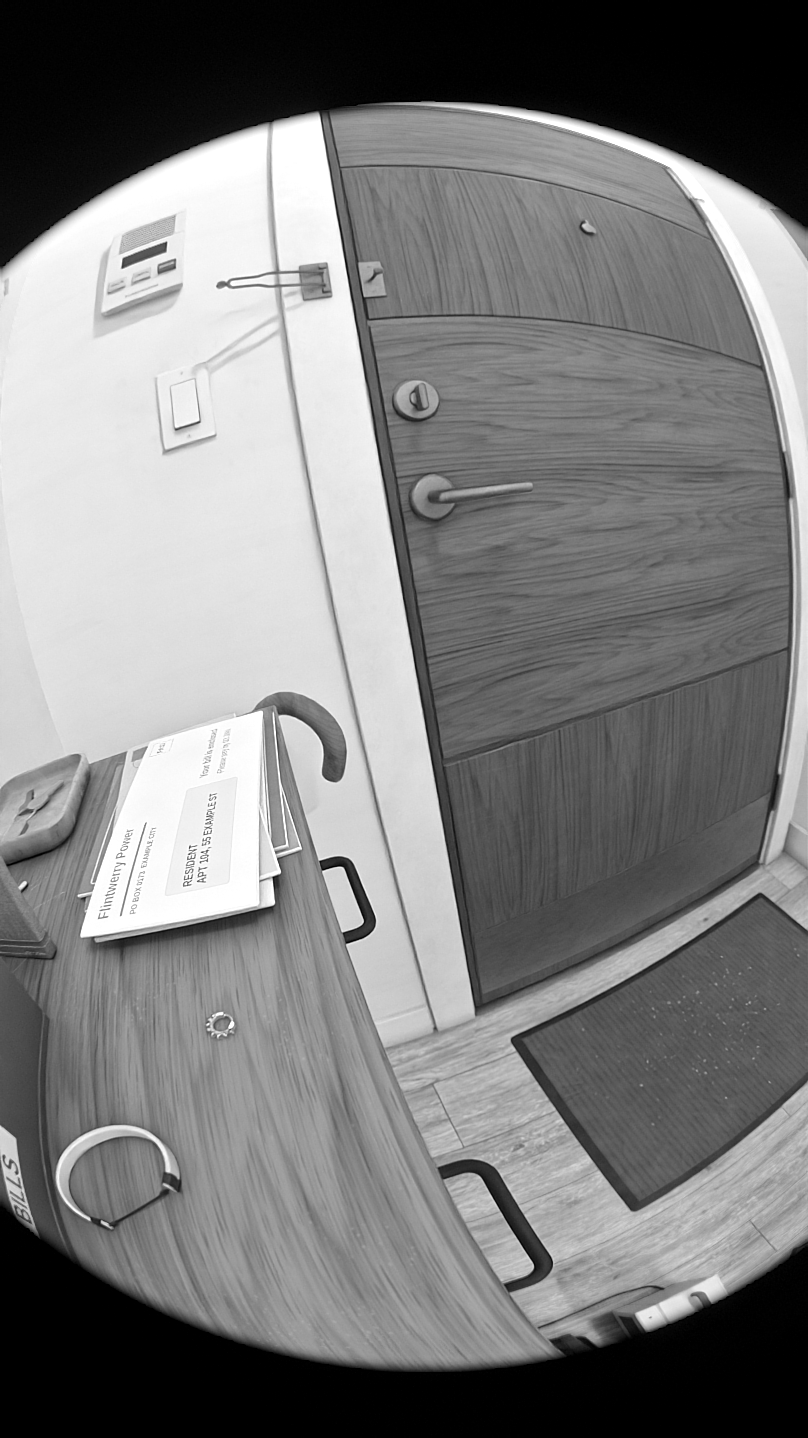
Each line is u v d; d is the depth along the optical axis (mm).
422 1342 55
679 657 935
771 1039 830
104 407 495
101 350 451
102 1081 160
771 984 960
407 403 625
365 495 650
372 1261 96
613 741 952
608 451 743
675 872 1169
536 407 684
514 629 808
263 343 535
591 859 1048
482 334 615
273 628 694
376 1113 154
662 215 540
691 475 803
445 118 319
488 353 631
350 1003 202
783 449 845
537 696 864
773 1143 594
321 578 690
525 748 894
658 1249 468
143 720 677
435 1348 51
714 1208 511
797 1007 872
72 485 524
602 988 1111
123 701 658
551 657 846
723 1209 498
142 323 456
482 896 987
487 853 951
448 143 387
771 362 738
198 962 229
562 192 496
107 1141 130
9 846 308
